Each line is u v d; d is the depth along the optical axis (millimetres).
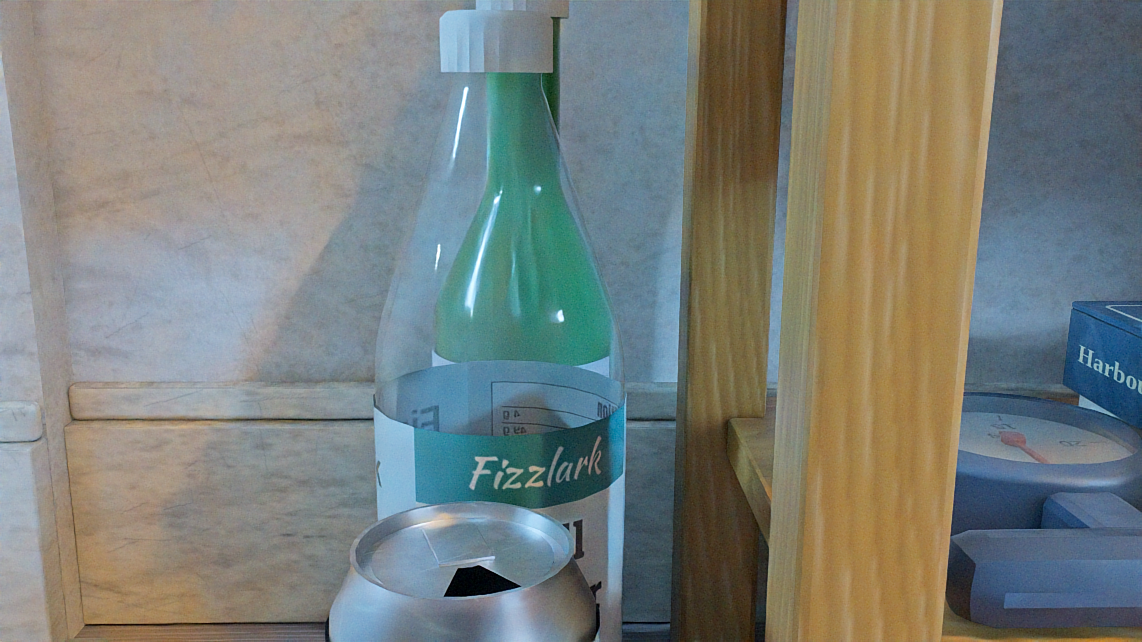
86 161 480
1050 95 475
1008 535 269
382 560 258
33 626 482
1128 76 474
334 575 510
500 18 297
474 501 286
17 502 468
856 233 219
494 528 276
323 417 499
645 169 482
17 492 467
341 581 511
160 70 471
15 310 465
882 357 225
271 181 482
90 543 505
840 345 224
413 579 248
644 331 499
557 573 245
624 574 511
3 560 475
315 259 491
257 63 470
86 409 496
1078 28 469
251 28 467
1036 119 478
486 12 297
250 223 486
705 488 448
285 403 496
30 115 463
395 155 480
